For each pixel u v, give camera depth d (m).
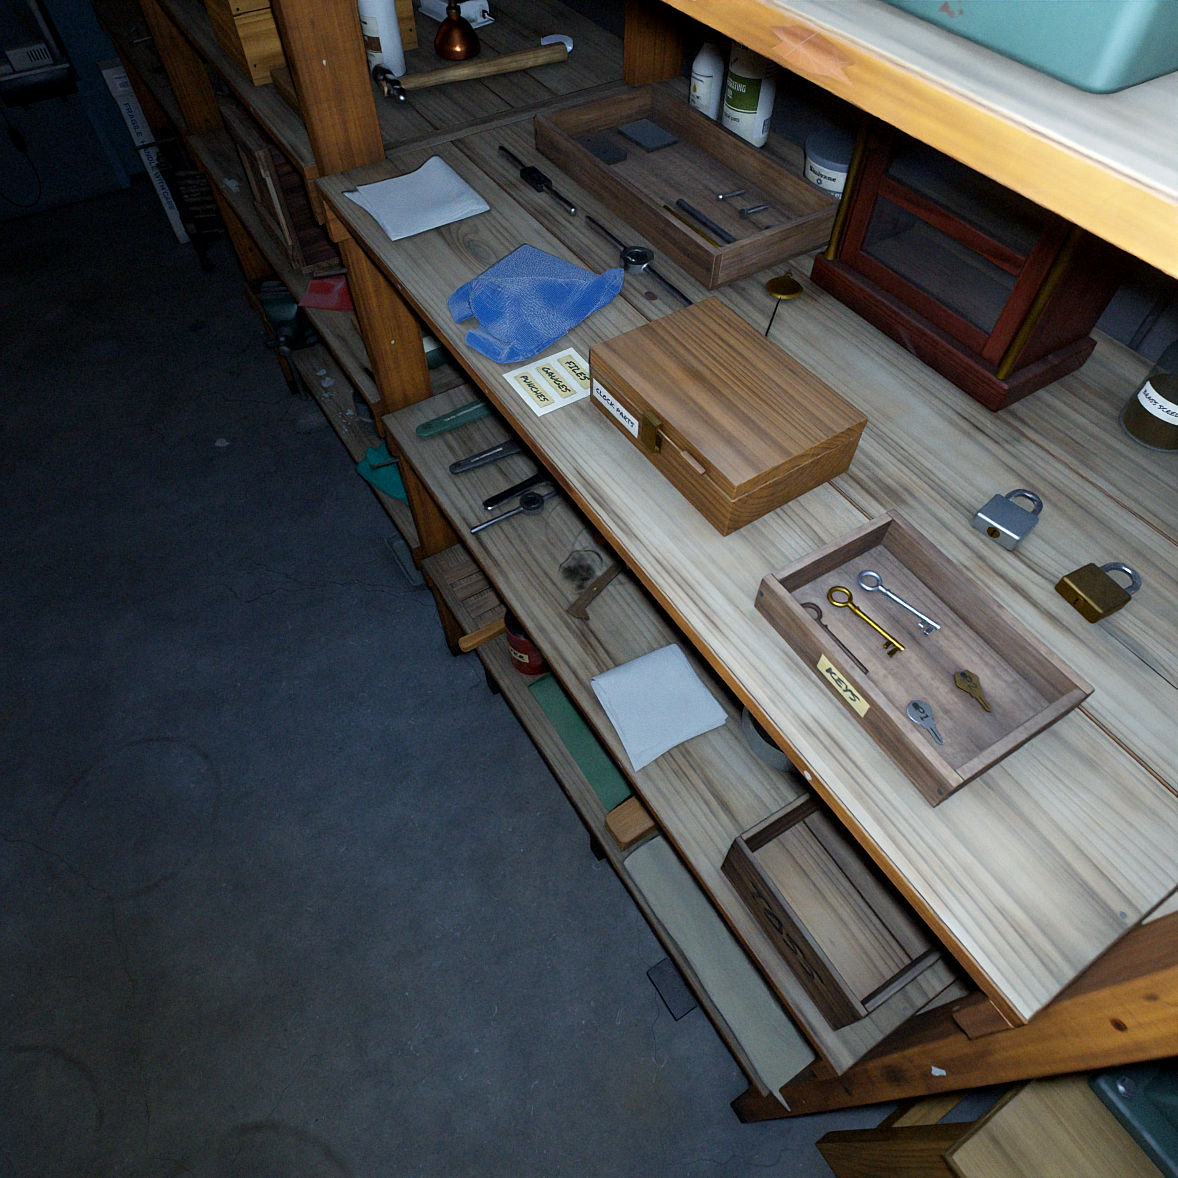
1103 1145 0.811
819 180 0.946
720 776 0.992
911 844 0.525
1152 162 0.228
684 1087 1.517
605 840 1.362
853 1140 1.264
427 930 1.685
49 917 1.701
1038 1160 0.804
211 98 1.973
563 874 1.753
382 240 0.958
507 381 0.803
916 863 0.518
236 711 1.991
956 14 0.276
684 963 1.247
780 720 0.579
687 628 0.635
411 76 1.177
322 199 1.053
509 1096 1.509
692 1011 1.594
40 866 1.765
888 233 0.888
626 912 1.706
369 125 1.036
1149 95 0.254
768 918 0.848
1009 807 0.540
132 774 1.893
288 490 2.438
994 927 0.495
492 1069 1.535
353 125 1.026
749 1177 1.435
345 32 0.948
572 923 1.693
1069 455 0.740
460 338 0.845
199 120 1.992
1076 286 0.695
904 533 0.637
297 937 1.677
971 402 0.783
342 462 2.509
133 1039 1.566
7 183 3.266
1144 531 0.685
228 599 2.195
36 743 1.941
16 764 1.908
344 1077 1.528
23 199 3.333
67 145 3.285
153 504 2.404
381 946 1.666
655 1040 1.564
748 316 0.867
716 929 1.261
